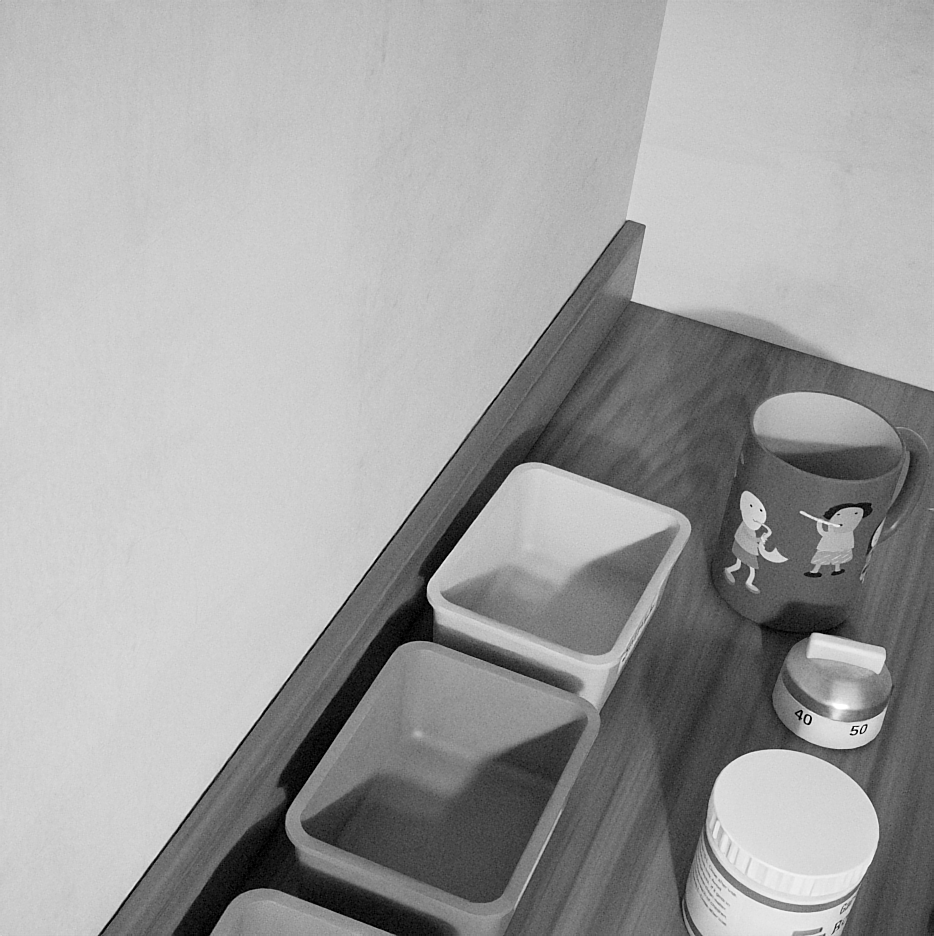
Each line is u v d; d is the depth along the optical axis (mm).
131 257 547
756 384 1254
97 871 689
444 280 891
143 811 717
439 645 886
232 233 616
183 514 656
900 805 917
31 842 618
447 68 787
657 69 1226
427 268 856
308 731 853
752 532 998
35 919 644
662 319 1317
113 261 536
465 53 805
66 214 500
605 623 1009
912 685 998
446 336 929
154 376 592
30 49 454
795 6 1162
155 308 576
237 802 779
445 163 829
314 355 739
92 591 599
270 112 614
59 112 478
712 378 1254
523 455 1134
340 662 868
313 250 698
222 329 635
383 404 858
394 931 785
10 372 498
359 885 774
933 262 1223
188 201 574
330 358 760
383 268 790
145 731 690
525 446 1131
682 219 1284
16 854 609
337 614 899
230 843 788
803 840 775
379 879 758
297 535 795
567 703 863
